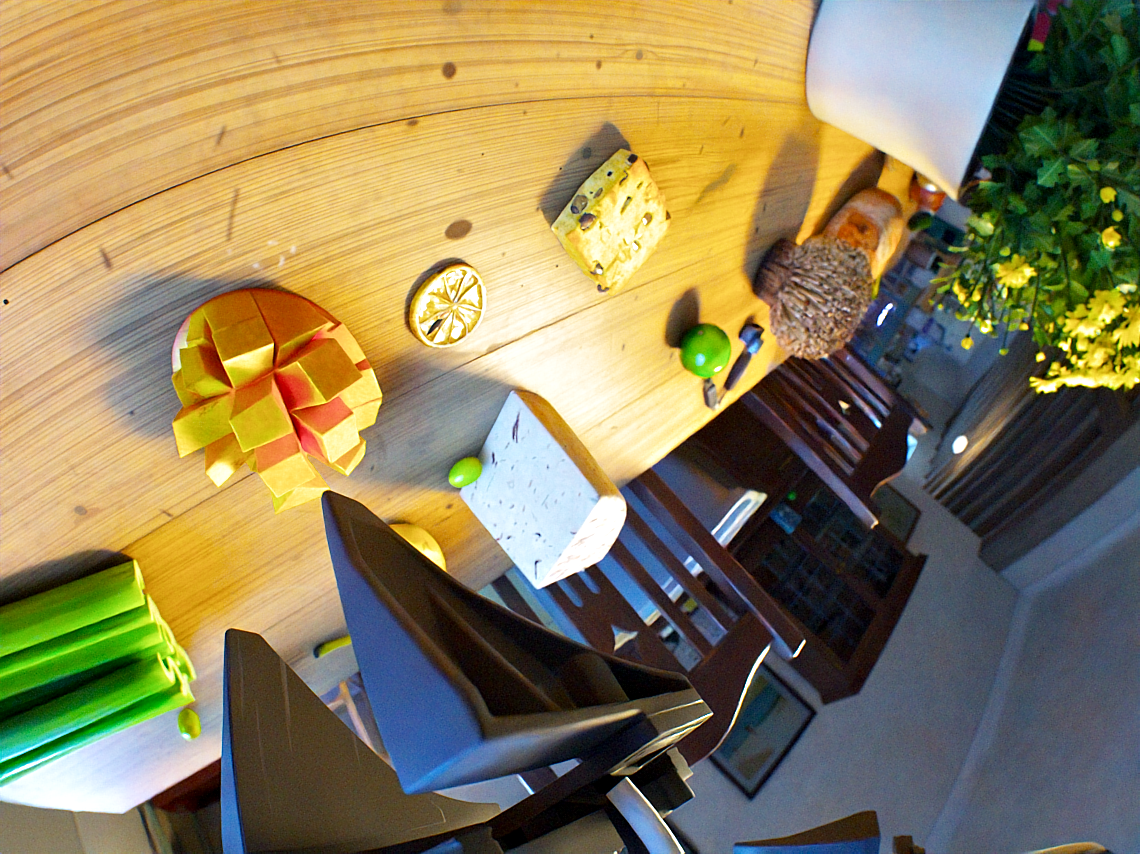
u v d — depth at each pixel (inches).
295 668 13.87
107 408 5.40
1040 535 85.27
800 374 36.26
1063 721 50.92
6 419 4.11
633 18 7.18
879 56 9.31
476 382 11.47
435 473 12.67
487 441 13.26
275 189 5.54
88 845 31.56
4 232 3.07
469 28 5.68
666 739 3.99
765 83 10.97
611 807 3.23
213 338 5.57
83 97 2.98
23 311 3.73
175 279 5.24
